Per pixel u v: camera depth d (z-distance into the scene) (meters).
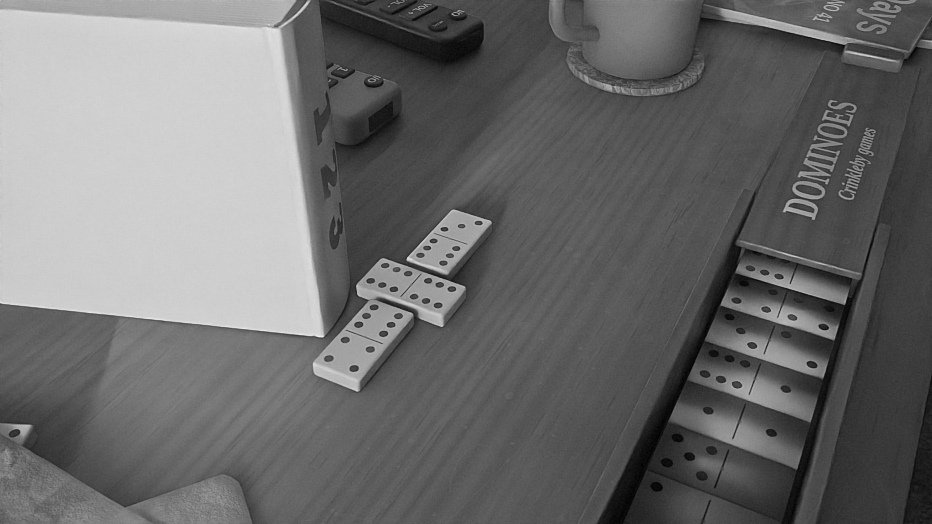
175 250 0.393
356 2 0.655
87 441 0.368
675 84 0.588
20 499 0.337
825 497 0.346
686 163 0.525
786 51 0.634
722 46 0.641
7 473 0.344
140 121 0.352
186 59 0.332
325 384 0.391
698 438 0.341
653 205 0.493
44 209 0.389
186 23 0.323
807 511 0.287
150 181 0.370
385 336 0.403
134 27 0.327
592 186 0.507
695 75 0.598
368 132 0.542
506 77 0.607
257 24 0.321
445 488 0.349
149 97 0.345
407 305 0.421
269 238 0.380
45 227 0.396
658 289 0.439
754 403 0.354
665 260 0.456
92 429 0.373
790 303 0.399
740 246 0.401
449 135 0.550
